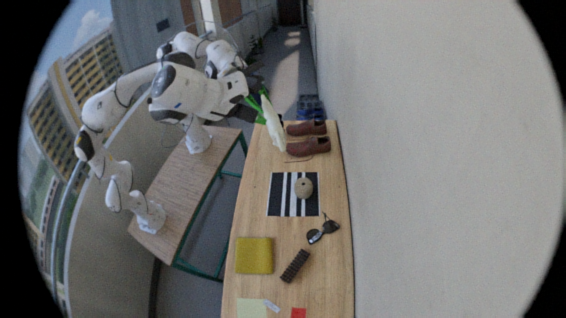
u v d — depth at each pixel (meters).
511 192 0.070
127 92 0.334
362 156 0.592
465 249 0.123
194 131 1.036
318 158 0.951
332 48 1.039
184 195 0.942
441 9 0.112
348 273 0.601
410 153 0.281
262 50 4.154
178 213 0.871
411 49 0.223
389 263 0.328
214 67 0.612
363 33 0.437
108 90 0.284
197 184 0.986
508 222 0.067
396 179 0.339
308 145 0.930
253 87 0.413
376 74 0.405
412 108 0.261
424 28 0.167
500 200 0.084
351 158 0.755
